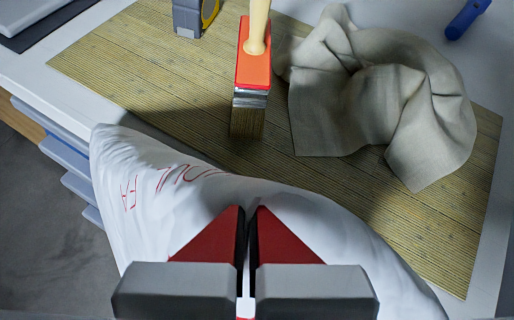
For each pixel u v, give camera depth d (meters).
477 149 0.384
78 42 0.418
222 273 0.063
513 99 0.445
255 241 0.091
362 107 0.359
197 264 0.066
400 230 0.319
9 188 1.276
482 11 0.531
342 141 0.366
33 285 1.098
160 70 0.403
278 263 0.073
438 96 0.402
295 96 0.389
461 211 0.337
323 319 0.058
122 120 0.362
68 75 0.386
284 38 0.454
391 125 0.372
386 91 0.362
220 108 0.379
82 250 1.180
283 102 0.393
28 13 0.416
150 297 0.057
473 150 0.383
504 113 0.427
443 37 0.504
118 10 0.463
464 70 0.465
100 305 1.090
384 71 0.358
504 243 0.324
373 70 0.363
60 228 1.214
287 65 0.414
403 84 0.379
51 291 1.095
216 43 0.438
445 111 0.398
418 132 0.354
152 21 0.452
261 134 0.347
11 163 1.334
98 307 1.086
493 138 0.396
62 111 0.362
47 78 0.385
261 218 0.098
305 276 0.063
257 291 0.061
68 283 1.116
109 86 0.382
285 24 0.474
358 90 0.362
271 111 0.384
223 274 0.063
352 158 0.359
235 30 0.456
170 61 0.412
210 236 0.085
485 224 0.334
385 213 0.328
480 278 0.303
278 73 0.413
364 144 0.345
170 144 0.351
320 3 0.516
